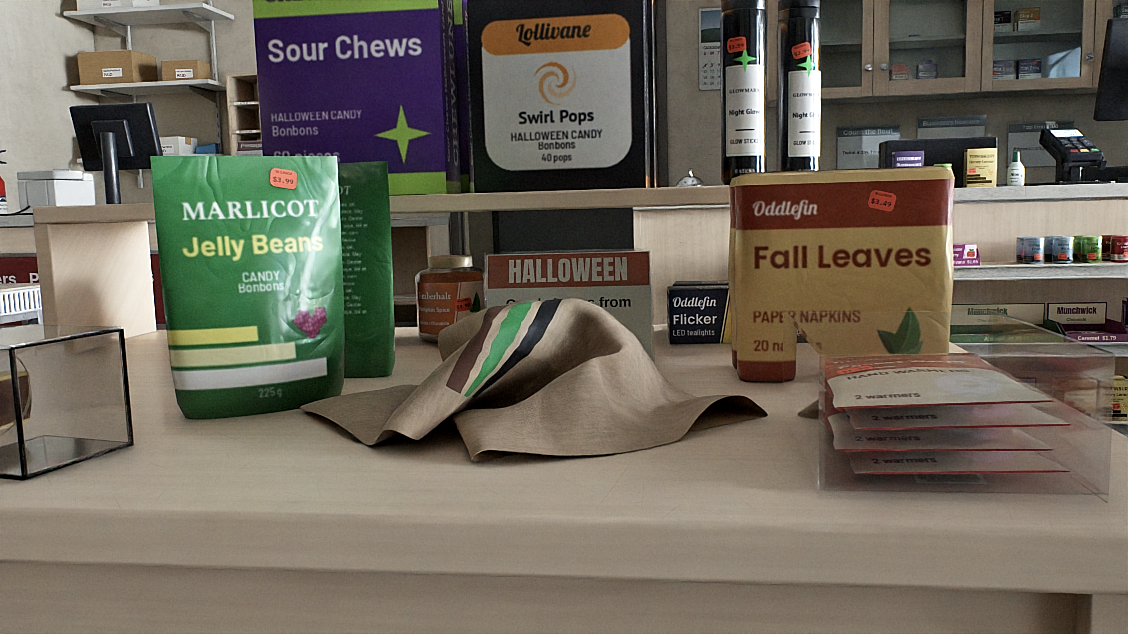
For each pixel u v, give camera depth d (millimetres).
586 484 472
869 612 447
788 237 700
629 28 862
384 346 787
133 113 2754
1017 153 2288
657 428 572
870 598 446
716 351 878
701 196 864
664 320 2438
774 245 703
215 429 616
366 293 782
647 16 943
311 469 513
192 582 495
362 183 782
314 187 683
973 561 397
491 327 566
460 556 429
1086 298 2274
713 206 2354
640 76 866
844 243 693
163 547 450
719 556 412
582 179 887
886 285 691
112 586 502
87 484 497
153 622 501
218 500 462
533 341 579
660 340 959
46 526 457
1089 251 2131
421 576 476
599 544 419
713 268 2404
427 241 4258
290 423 627
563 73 877
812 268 699
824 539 405
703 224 2393
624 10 861
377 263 780
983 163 2298
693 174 4405
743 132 888
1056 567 393
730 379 738
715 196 862
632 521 417
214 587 494
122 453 560
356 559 437
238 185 655
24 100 4232
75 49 4589
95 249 1035
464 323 603
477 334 564
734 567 412
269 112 923
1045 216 2263
